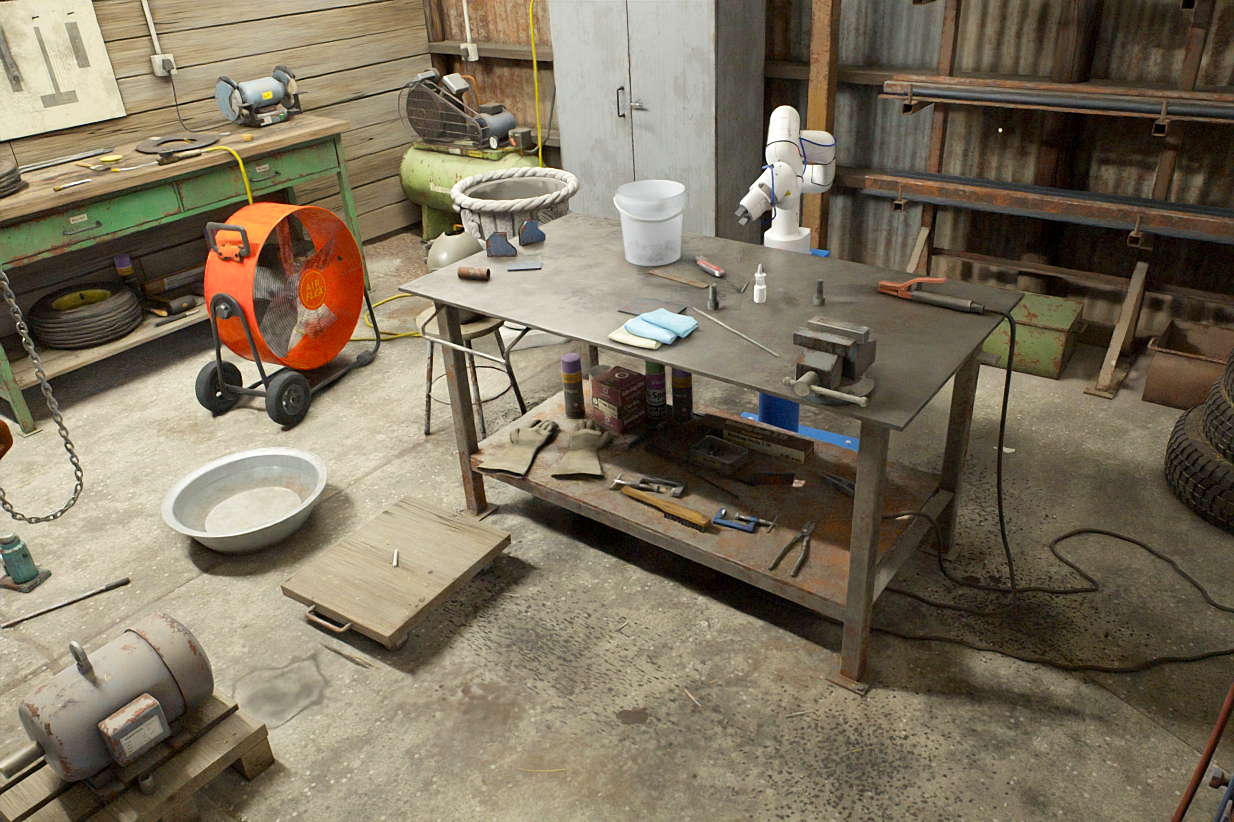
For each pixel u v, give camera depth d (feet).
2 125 12.520
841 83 13.895
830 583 7.590
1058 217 11.224
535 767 7.078
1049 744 7.032
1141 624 8.083
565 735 7.330
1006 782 6.760
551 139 17.026
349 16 16.349
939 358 6.917
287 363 12.607
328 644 8.369
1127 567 8.739
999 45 12.383
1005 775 6.812
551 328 7.748
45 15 12.596
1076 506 9.602
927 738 7.127
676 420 9.955
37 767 6.855
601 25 13.689
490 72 17.970
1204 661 7.681
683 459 9.281
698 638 8.196
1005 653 7.825
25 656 8.442
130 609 8.934
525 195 13.693
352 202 15.153
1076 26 11.342
